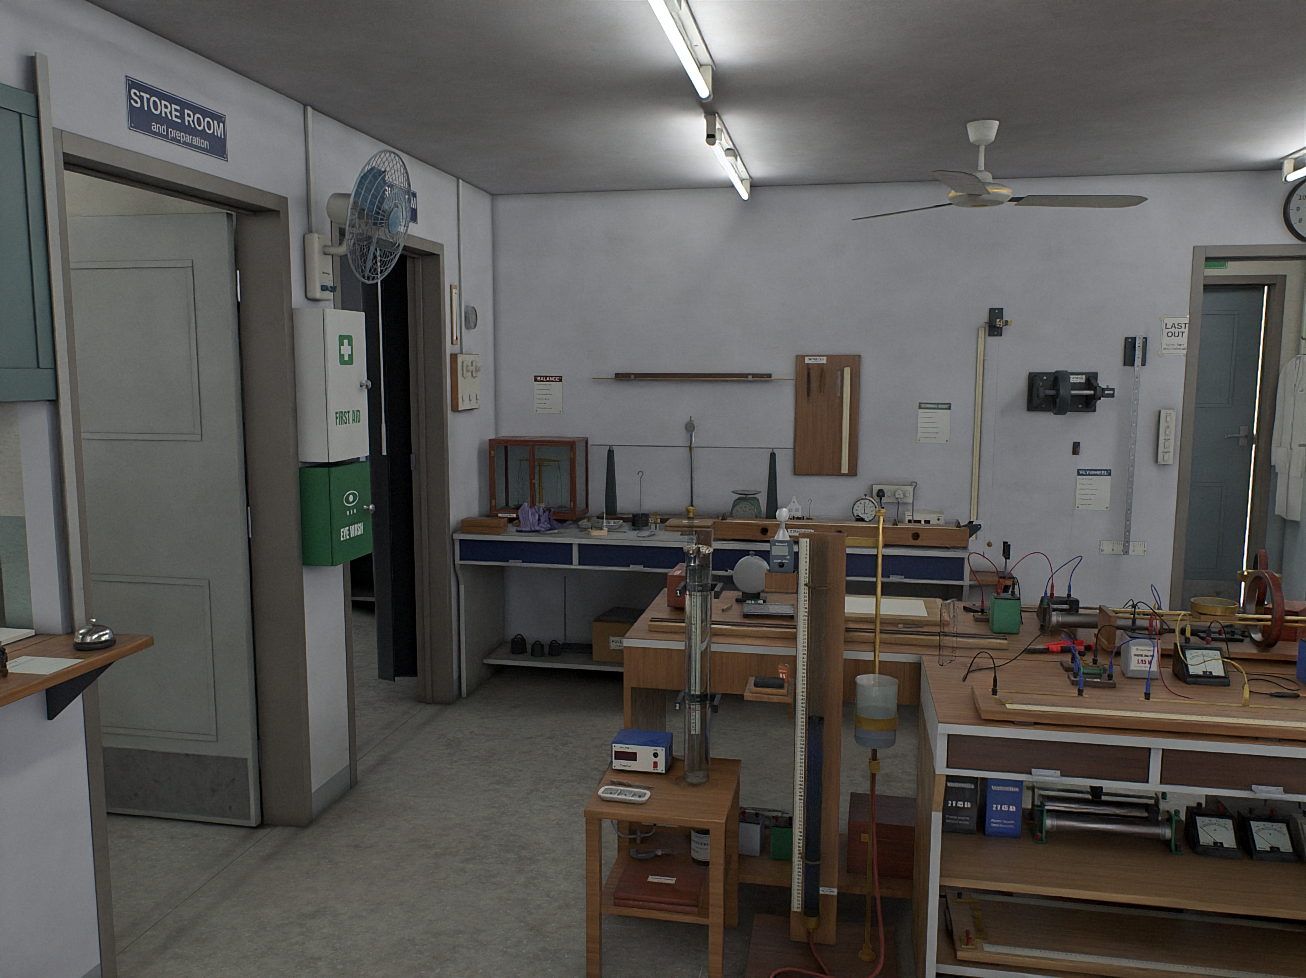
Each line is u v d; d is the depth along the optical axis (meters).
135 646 2.306
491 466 5.000
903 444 4.887
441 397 4.574
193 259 3.263
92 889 2.495
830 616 2.592
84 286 3.351
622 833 2.902
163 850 3.320
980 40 2.676
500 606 5.314
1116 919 2.639
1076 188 4.602
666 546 4.526
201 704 3.457
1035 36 2.643
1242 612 3.011
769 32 2.615
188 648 3.440
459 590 4.796
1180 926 2.606
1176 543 4.698
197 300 3.277
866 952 2.634
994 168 4.412
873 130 3.703
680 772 2.752
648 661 2.902
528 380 5.211
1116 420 4.688
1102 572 4.780
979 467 4.825
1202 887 2.308
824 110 3.414
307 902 3.001
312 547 3.411
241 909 2.962
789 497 5.024
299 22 2.546
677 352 5.045
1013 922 2.623
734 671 2.856
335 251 3.396
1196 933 2.574
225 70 2.935
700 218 4.944
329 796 3.650
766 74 2.993
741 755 4.138
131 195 3.423
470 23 2.551
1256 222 4.478
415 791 3.783
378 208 3.333
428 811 3.614
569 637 5.337
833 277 4.856
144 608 3.455
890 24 2.552
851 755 4.140
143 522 3.415
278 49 2.764
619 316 5.080
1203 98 3.252
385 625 4.823
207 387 3.308
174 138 2.719
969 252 4.724
